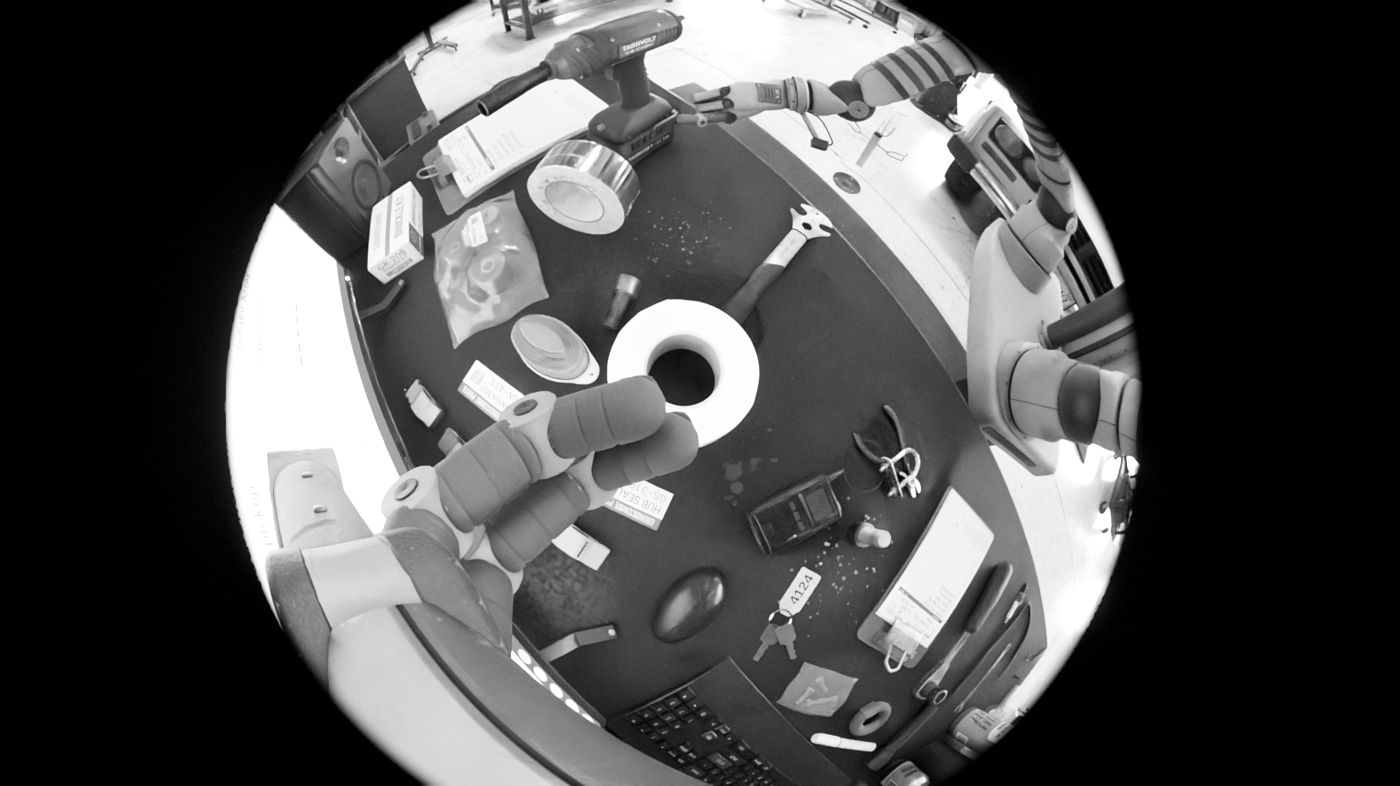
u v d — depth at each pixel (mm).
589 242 486
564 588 411
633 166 513
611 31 262
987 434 541
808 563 431
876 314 492
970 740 292
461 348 452
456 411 438
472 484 67
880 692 400
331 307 319
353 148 318
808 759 365
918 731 381
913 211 1819
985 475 463
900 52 281
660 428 92
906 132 1990
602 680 392
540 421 77
